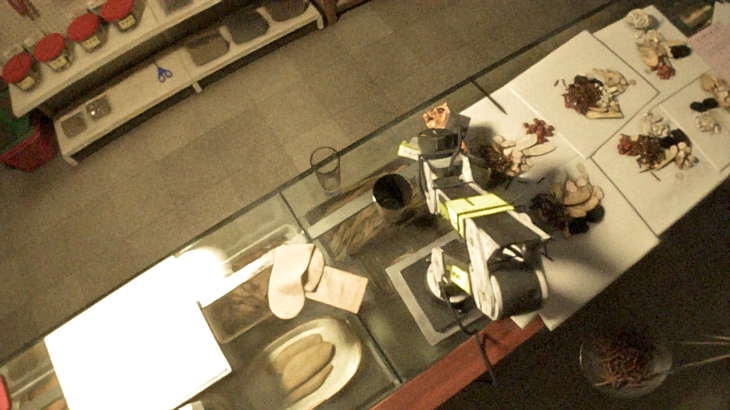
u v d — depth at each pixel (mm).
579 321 1715
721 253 1804
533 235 419
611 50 1073
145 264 1846
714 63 1056
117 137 2112
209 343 804
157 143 2089
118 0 1660
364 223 1056
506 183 928
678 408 1556
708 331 1671
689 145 951
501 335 805
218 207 1946
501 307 430
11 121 2068
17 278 1824
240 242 1879
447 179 657
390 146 2049
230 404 922
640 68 1050
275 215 1925
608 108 1001
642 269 1790
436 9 2396
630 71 1045
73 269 1840
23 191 2006
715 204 1900
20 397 929
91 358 791
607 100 988
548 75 1040
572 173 934
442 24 2349
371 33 2330
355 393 1088
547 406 1591
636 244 867
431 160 691
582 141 965
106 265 1846
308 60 2265
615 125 981
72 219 1938
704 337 1662
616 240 872
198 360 791
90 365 785
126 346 801
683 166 933
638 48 1072
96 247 1881
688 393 1576
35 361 1674
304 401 943
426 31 2329
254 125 2113
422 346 1178
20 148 1846
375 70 2228
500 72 2211
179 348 800
